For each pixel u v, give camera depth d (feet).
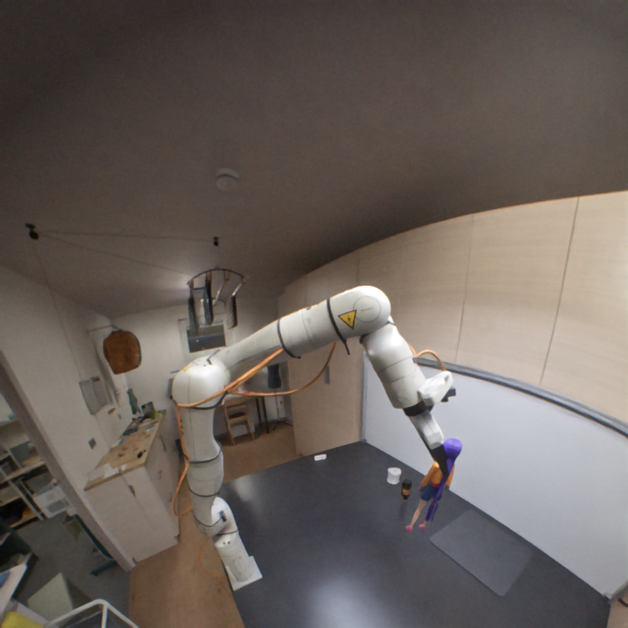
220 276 5.363
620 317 1.356
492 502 3.692
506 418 2.961
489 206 2.038
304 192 2.030
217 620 4.515
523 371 2.630
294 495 3.972
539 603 2.455
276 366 11.659
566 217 1.138
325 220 3.017
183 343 8.803
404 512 3.764
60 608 2.229
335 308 0.843
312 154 1.270
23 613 1.219
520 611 2.388
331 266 4.349
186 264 3.719
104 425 5.063
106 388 5.344
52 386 2.465
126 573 4.923
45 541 4.951
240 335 10.390
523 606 2.439
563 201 1.047
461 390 3.345
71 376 3.166
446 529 3.475
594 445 2.111
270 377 11.987
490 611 2.412
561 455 2.514
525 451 2.921
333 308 0.844
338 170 1.591
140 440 5.628
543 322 2.085
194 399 0.994
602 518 2.276
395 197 2.225
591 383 1.981
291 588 2.565
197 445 1.236
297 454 11.105
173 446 9.287
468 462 3.797
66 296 2.510
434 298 3.066
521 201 1.698
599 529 2.344
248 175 1.444
